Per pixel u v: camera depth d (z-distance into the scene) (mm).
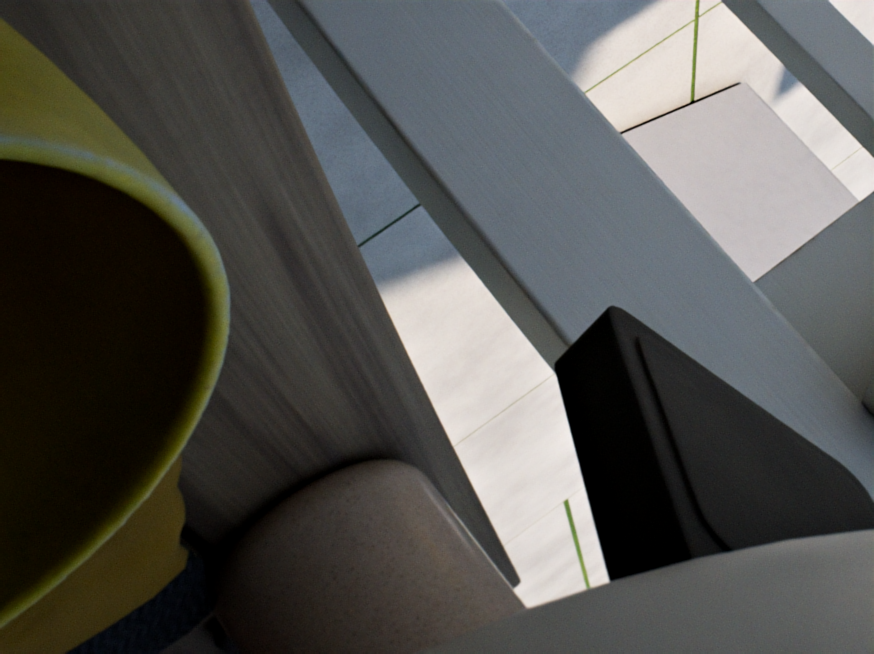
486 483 3567
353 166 1965
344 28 724
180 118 224
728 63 2598
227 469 339
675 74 2476
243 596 363
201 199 246
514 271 661
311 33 751
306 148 259
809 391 635
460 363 2811
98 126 110
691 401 65
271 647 358
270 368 314
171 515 303
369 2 732
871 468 618
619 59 2286
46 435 155
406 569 365
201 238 122
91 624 307
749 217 2439
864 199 712
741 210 2444
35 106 102
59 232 150
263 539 364
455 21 727
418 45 720
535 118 701
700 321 651
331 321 318
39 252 152
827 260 695
